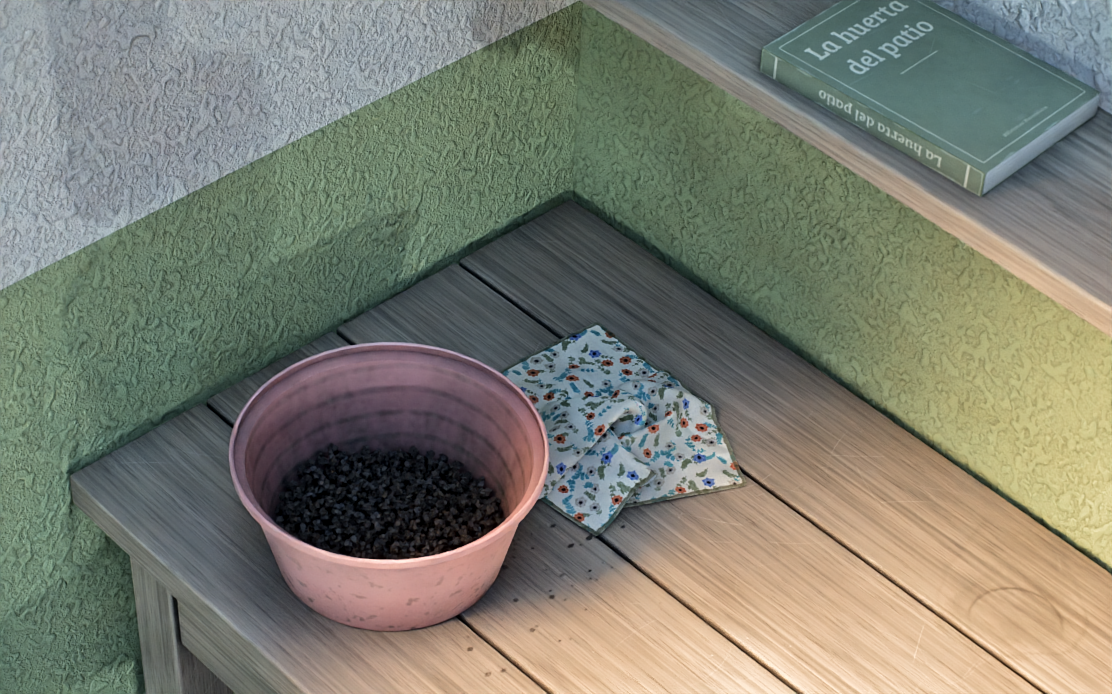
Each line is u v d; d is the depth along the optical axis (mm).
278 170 2003
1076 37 1752
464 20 2064
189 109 1895
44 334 1913
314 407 1958
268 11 1898
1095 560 1982
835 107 1723
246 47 1903
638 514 1987
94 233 1894
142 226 1927
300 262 2082
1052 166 1692
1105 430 1908
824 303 2097
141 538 1949
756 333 2148
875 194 1989
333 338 2128
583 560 1949
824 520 1987
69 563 2076
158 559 1936
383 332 2135
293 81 1960
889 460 2039
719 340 2140
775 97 1740
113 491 1986
